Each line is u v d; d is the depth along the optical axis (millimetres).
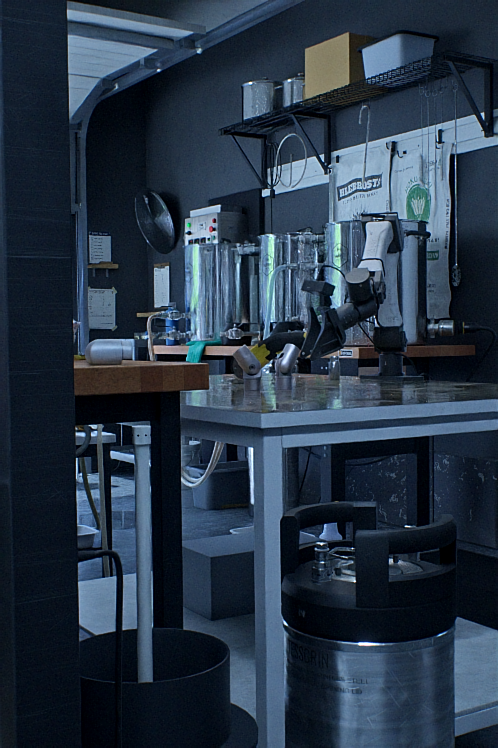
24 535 861
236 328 4679
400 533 1144
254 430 1641
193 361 4958
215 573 2467
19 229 851
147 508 1397
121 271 6977
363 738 1153
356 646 1148
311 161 5369
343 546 1344
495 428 1893
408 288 4138
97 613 2545
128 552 4290
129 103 6972
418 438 4350
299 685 1199
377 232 2481
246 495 5389
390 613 1143
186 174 6569
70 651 888
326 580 1193
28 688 868
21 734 865
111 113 6899
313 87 4864
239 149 5638
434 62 4577
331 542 1338
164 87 6787
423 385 2364
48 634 876
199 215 5998
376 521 1341
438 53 4553
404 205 4744
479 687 1987
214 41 5144
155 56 5580
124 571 3947
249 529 4480
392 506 4823
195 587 2531
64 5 867
